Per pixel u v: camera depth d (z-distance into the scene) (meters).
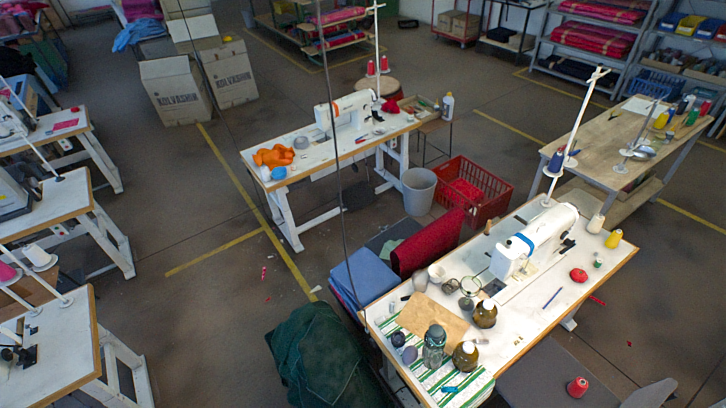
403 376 1.382
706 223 2.789
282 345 1.740
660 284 2.419
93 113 4.956
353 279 1.819
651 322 2.227
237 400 2.043
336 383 1.481
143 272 2.788
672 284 2.413
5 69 3.681
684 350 2.089
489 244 1.823
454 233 1.966
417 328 1.502
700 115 2.438
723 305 2.279
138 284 2.704
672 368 2.020
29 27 4.968
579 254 1.741
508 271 1.473
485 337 1.462
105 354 1.893
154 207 3.365
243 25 7.707
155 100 4.255
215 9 8.925
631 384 1.972
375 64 5.611
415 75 5.205
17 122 2.991
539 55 5.345
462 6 6.140
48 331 1.614
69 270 2.852
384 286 1.768
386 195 3.279
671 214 2.882
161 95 4.232
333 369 1.516
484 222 2.887
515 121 4.087
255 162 2.431
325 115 2.503
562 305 1.546
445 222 1.882
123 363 2.250
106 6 8.613
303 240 2.930
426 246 1.841
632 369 2.030
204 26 4.046
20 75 3.749
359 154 3.254
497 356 1.402
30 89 3.739
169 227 3.148
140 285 2.696
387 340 1.480
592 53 4.257
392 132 2.685
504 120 4.119
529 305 1.556
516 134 3.887
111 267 2.792
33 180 2.287
